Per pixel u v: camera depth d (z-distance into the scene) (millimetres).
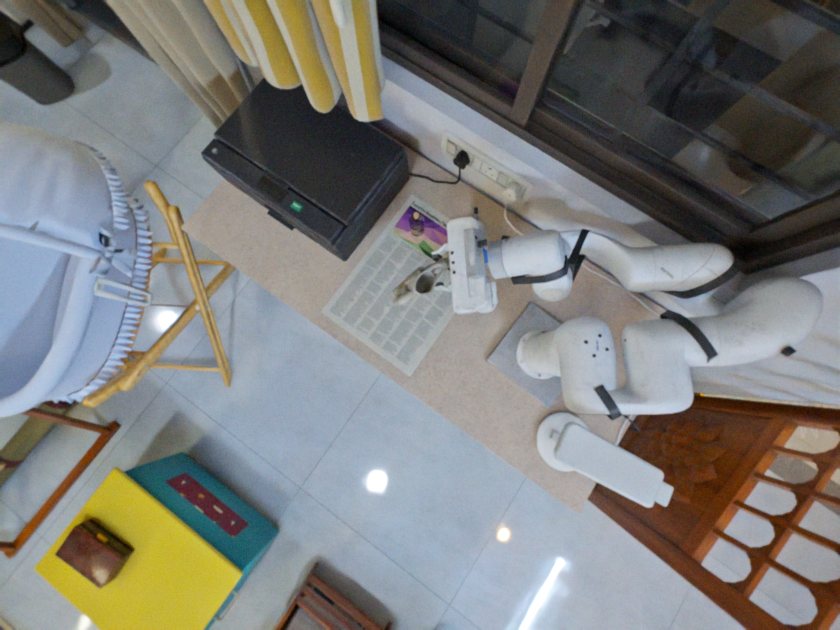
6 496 1569
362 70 638
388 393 1645
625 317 950
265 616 1483
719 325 568
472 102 814
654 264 630
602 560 1518
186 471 1461
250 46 703
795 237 651
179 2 806
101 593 1145
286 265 978
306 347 1684
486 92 773
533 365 853
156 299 1728
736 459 1048
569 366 625
